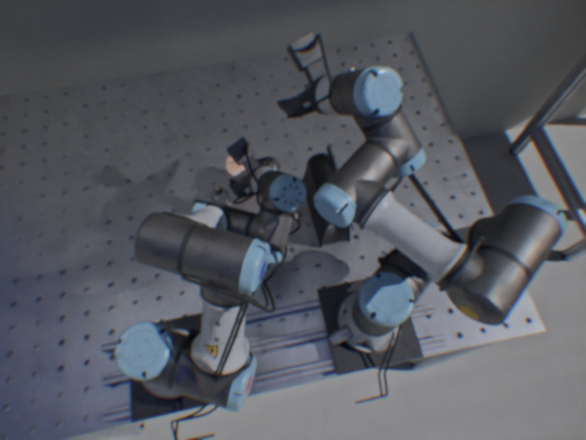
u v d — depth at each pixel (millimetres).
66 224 1027
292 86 1203
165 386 692
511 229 540
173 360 682
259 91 1194
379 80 540
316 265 988
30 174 1085
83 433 841
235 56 1401
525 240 528
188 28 1270
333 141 1123
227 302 577
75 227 1024
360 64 1233
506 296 504
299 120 1152
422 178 1075
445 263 528
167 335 692
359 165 573
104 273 976
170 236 560
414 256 550
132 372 667
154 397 842
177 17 1230
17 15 1130
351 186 560
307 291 955
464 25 1502
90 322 930
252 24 1305
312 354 899
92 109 1170
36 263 987
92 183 1074
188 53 1351
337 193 555
